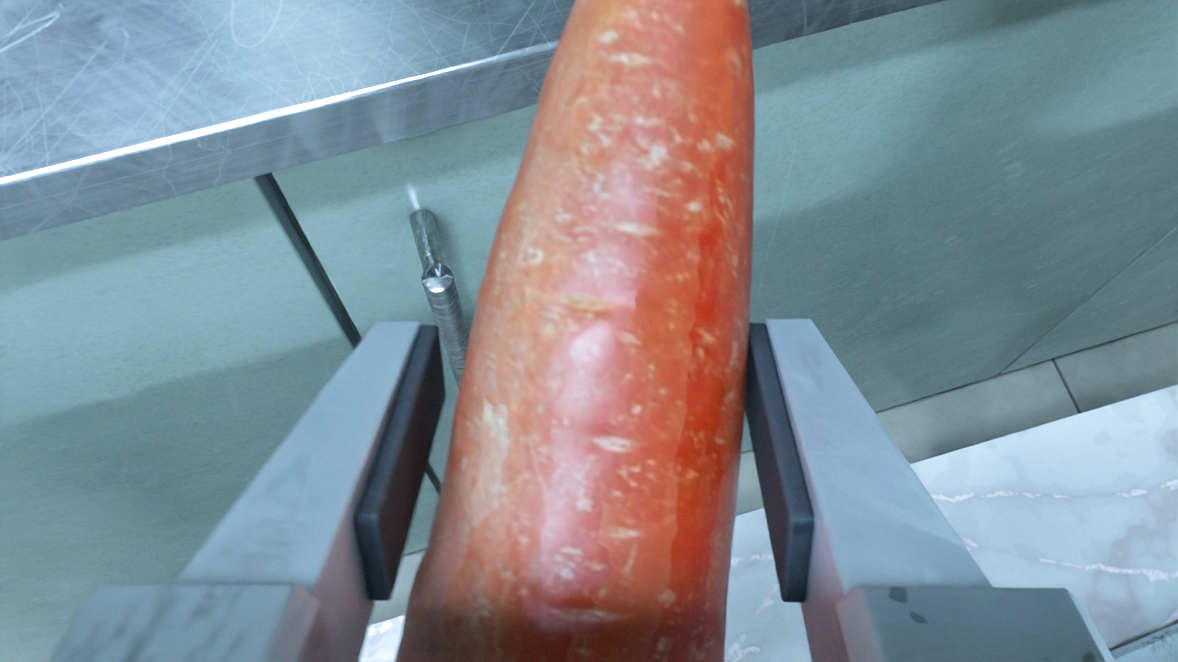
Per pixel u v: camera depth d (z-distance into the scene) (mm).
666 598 91
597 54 95
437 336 108
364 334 493
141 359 446
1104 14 423
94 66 307
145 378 464
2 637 816
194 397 500
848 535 75
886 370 894
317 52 310
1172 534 351
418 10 316
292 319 455
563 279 91
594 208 91
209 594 68
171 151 302
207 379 486
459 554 93
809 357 100
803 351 101
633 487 90
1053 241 693
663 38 93
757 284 595
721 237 94
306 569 73
